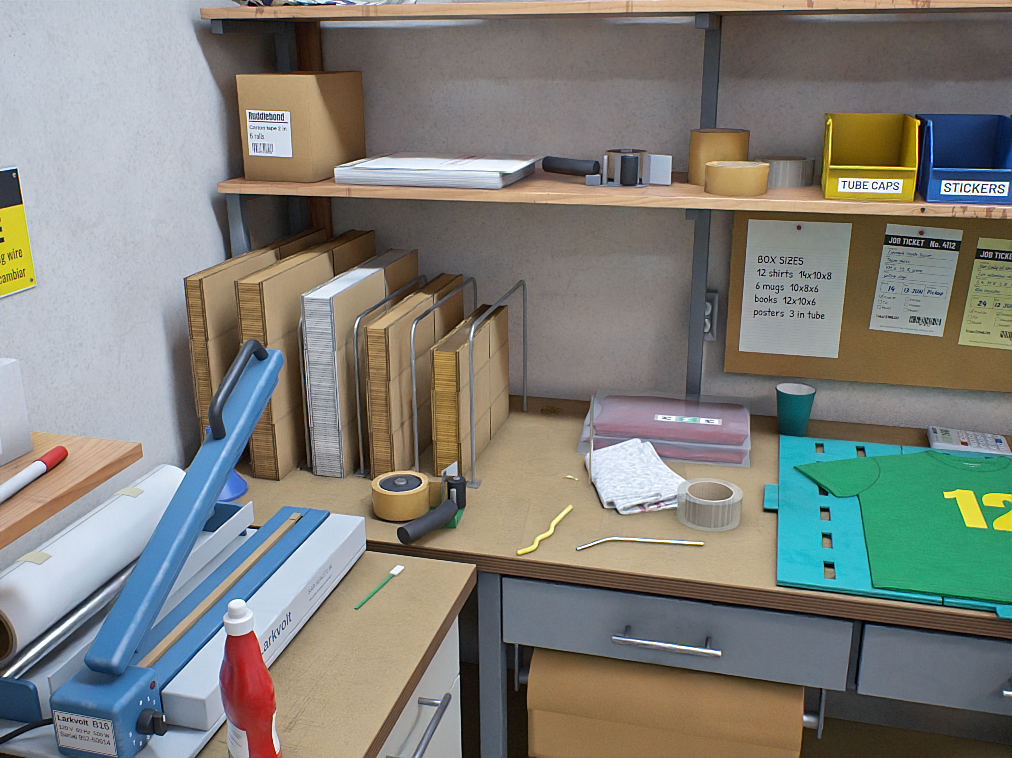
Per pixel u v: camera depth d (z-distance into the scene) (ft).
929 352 6.666
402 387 6.109
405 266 6.958
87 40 5.262
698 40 6.582
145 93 5.776
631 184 6.061
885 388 6.971
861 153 6.195
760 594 4.940
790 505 5.708
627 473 5.987
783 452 6.439
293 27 7.064
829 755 7.315
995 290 6.439
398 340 5.979
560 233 7.226
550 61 6.868
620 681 5.502
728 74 6.599
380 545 5.431
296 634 4.576
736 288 6.865
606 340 7.387
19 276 4.897
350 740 3.880
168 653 4.043
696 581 5.009
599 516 5.683
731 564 5.153
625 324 7.312
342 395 6.075
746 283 6.835
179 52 6.069
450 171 6.084
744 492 5.968
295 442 6.348
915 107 6.372
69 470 3.582
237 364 4.461
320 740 3.881
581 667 5.582
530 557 5.240
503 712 5.744
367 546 5.455
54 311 5.176
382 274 6.550
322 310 5.878
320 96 6.359
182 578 4.665
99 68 5.371
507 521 5.633
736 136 5.992
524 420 7.126
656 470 6.091
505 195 5.961
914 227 6.447
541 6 5.572
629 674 5.516
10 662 3.991
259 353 4.634
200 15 6.255
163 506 4.916
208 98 6.413
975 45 6.178
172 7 5.965
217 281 6.036
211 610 4.346
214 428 4.328
